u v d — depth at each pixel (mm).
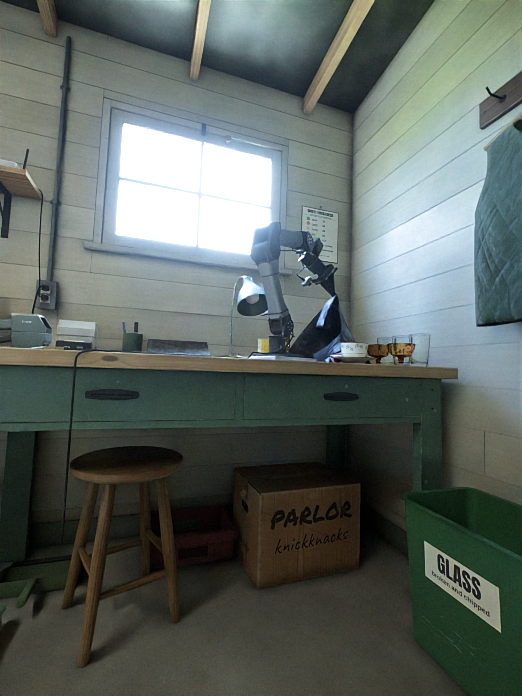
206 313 1589
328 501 1217
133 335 1374
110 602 1028
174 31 1504
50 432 1357
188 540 1225
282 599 1069
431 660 861
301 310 1750
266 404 943
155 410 848
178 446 1513
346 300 1841
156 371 854
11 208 1358
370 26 1485
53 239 1385
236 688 767
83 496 1382
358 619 994
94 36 1498
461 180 1215
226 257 1645
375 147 1711
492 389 1062
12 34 1395
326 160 1851
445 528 829
